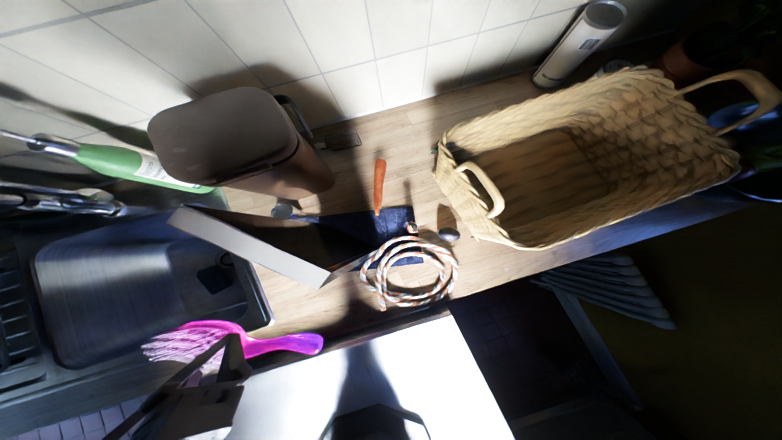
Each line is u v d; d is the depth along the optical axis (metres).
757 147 0.274
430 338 0.275
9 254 0.330
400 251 0.321
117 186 0.342
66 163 0.278
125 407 1.109
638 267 0.663
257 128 0.182
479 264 0.322
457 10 0.229
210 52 0.199
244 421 0.262
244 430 0.260
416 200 0.337
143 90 0.215
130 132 0.260
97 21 0.157
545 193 0.332
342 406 0.264
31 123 0.215
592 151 0.328
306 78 0.257
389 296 0.295
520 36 0.291
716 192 0.267
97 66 0.184
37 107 0.202
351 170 0.344
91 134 0.247
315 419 0.262
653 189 0.263
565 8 0.267
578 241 0.326
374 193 0.318
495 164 0.339
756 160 0.272
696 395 0.692
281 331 0.308
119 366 0.299
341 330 0.308
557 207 0.328
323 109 0.319
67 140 0.197
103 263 0.393
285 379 0.269
